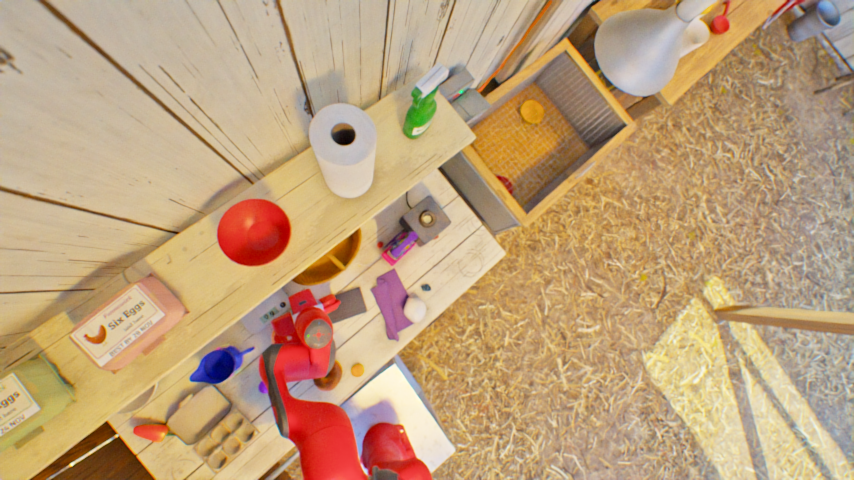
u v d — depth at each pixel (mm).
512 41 1285
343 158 564
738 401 2416
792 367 2548
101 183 484
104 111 395
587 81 1582
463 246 1303
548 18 1131
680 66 1647
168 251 699
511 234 2275
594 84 1538
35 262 528
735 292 2551
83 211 508
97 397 640
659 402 2298
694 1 784
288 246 745
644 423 2255
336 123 571
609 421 2210
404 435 1241
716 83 2828
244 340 1113
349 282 1206
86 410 634
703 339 2437
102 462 1021
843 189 2925
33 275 550
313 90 652
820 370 2593
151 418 1034
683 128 2690
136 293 613
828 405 2559
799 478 2417
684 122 2701
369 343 1185
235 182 744
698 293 2487
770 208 2738
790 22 3112
